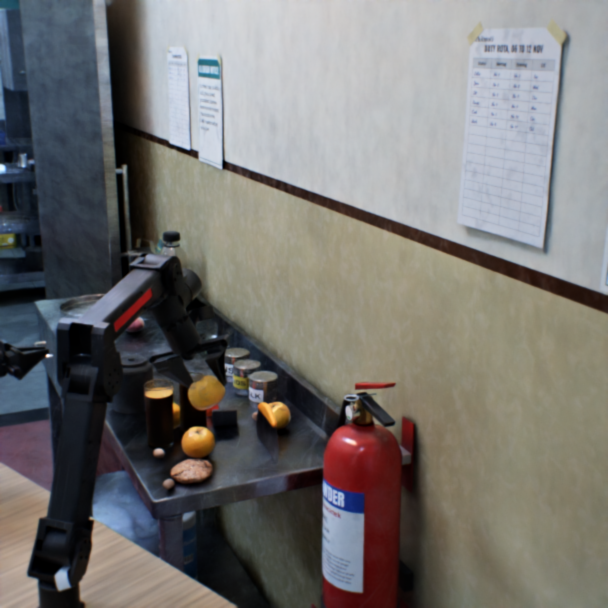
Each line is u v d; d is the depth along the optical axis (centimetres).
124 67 341.3
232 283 256.2
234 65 235.1
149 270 155.9
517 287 136.1
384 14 163.0
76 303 301.1
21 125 787.6
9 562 156.5
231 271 255.8
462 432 154.6
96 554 158.6
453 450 157.9
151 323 280.9
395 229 167.7
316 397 203.0
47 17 340.8
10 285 648.7
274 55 210.5
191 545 257.4
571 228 123.9
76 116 327.8
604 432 122.6
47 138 365.7
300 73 198.5
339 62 181.0
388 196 168.8
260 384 213.9
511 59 131.0
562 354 128.5
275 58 210.1
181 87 277.5
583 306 123.4
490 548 151.0
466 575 158.9
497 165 136.5
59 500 140.6
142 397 213.2
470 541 156.4
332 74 184.4
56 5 328.9
